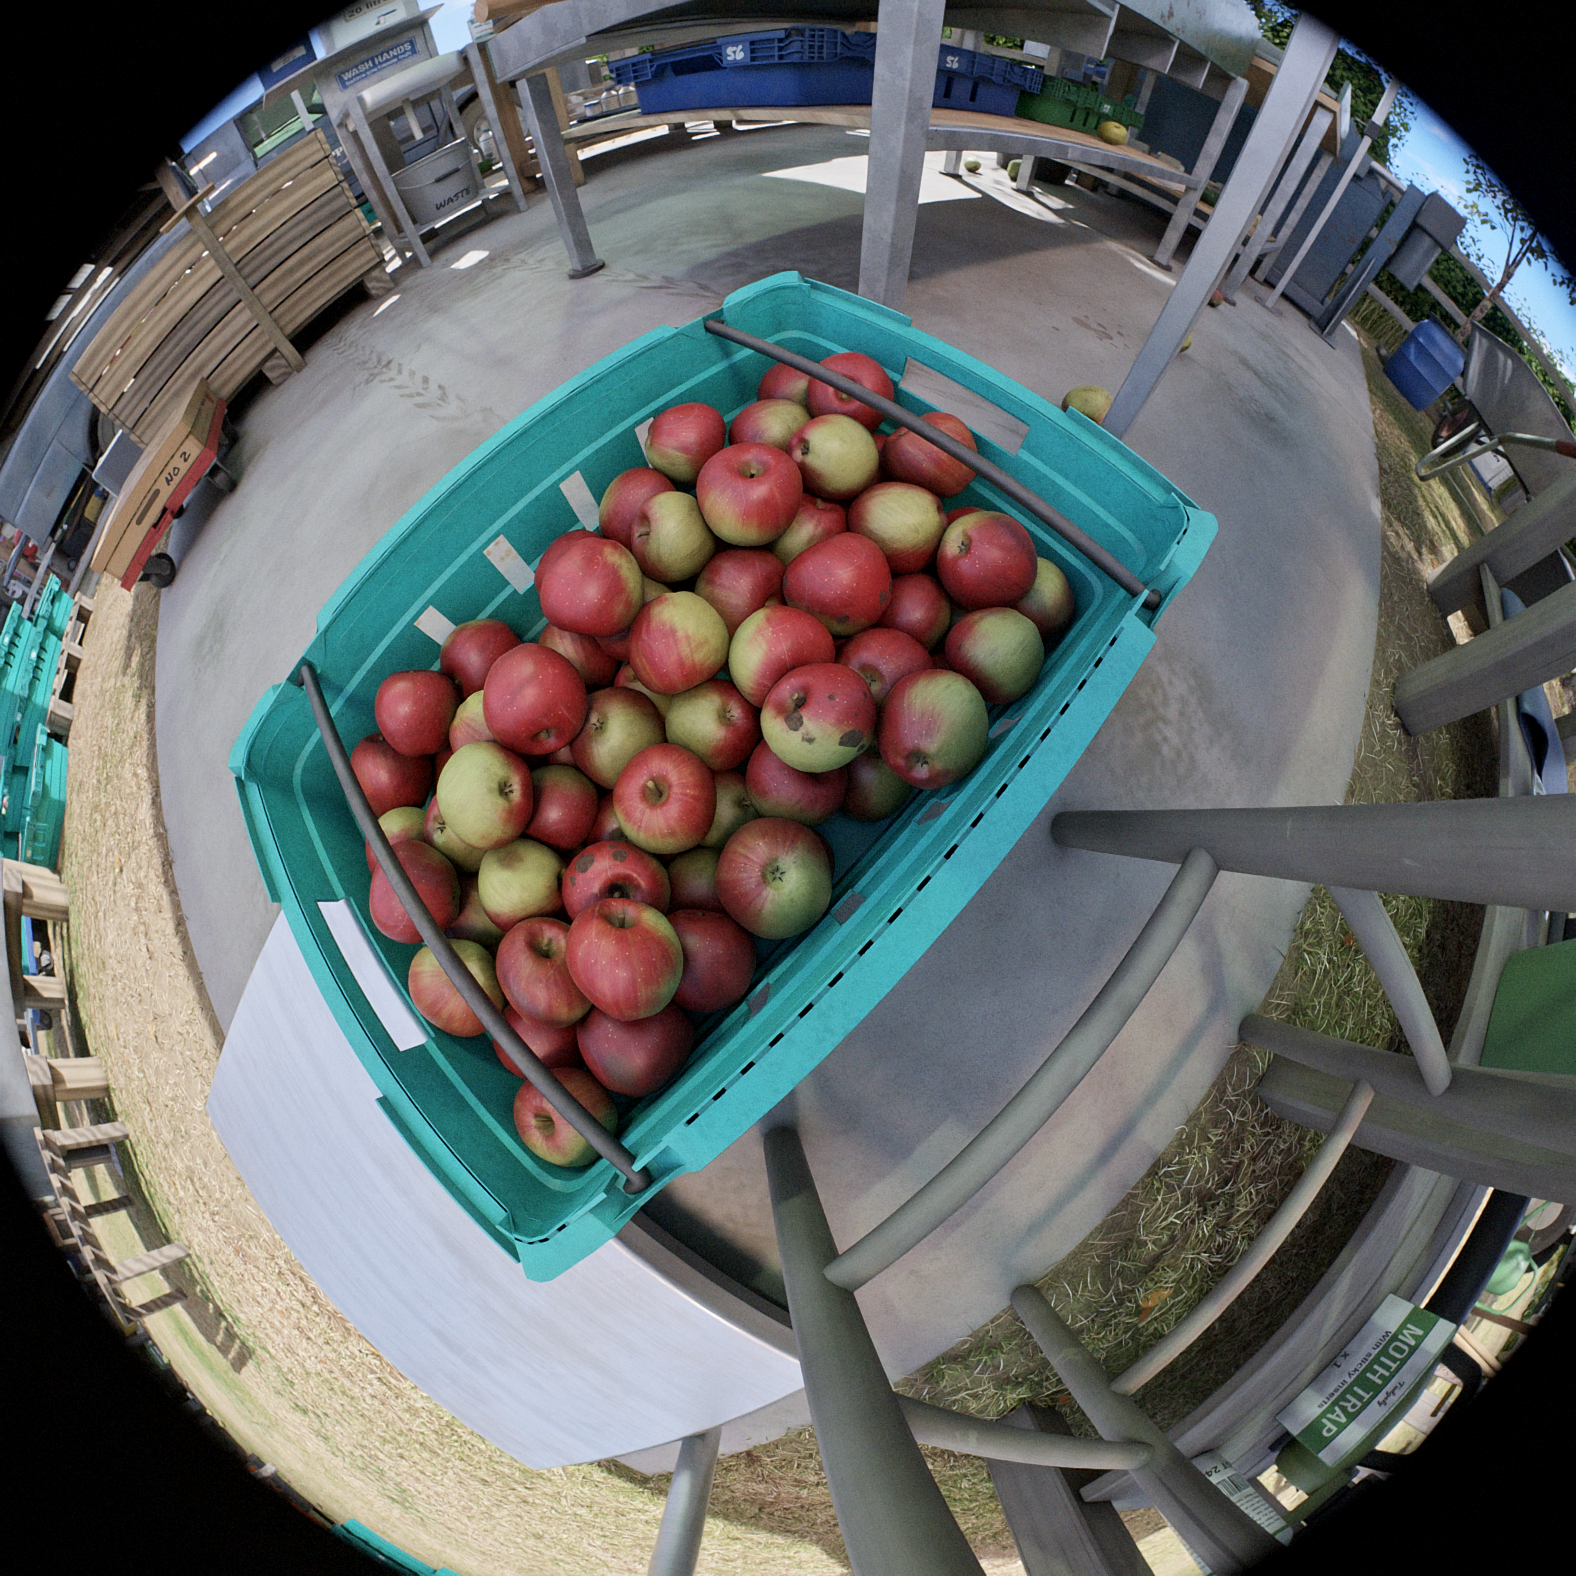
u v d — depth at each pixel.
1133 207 0.966
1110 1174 0.326
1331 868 0.128
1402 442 0.676
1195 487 0.499
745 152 0.918
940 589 0.338
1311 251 0.612
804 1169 0.276
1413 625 0.480
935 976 0.371
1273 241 0.645
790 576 0.304
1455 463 0.459
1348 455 0.587
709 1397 0.190
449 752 0.328
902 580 0.340
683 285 0.587
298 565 0.465
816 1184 0.330
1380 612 0.486
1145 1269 0.297
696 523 0.297
